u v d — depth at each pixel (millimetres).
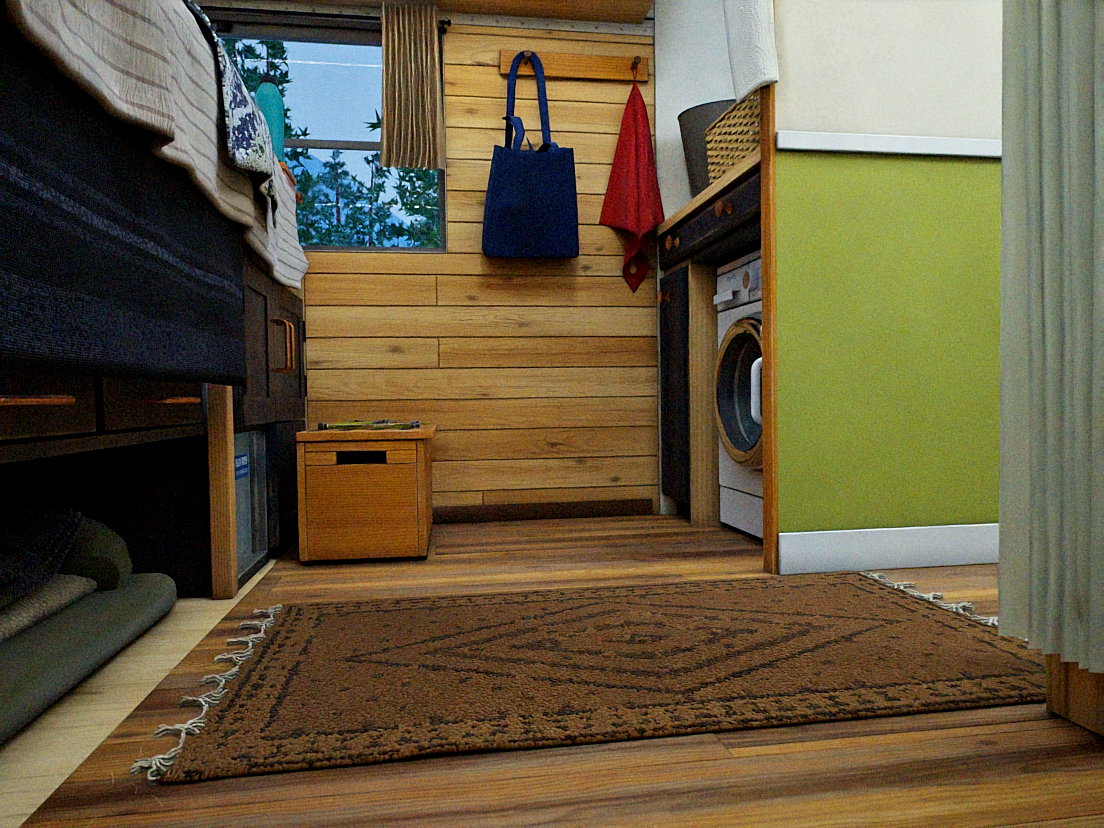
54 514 1138
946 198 1546
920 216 1538
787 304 1498
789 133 1477
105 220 793
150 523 1396
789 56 1485
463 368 2207
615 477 2281
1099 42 689
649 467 2297
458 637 1123
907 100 1526
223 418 1372
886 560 1534
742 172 1615
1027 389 811
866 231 1520
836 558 1517
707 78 2284
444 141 2173
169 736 816
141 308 886
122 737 815
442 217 2200
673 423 2181
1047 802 658
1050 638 773
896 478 1545
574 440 2258
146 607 1156
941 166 1542
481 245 2200
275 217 1515
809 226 1501
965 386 1564
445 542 1904
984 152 1543
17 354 602
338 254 2138
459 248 2190
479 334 2206
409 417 2181
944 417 1558
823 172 1502
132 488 1389
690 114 2086
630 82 2256
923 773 712
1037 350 777
